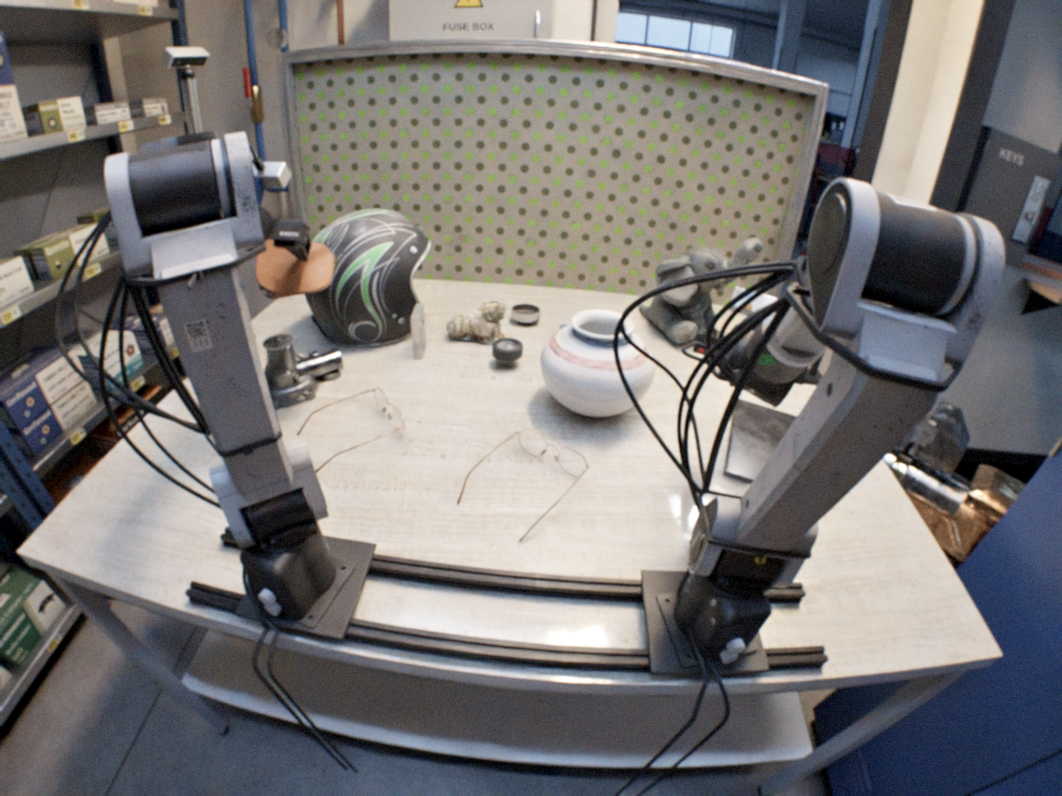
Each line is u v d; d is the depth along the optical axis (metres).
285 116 1.036
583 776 0.912
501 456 0.718
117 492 0.589
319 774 0.868
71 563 0.476
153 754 0.822
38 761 0.723
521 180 1.133
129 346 1.220
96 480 0.602
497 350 0.897
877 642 0.454
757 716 0.823
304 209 1.199
